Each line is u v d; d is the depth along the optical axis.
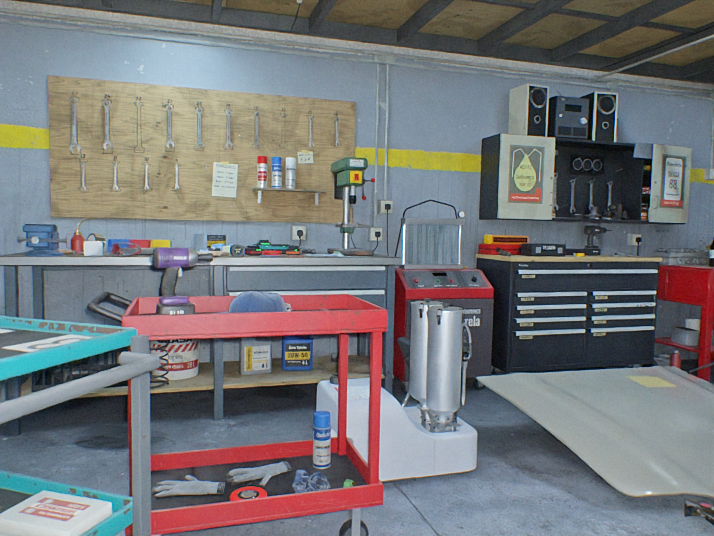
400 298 3.623
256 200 3.657
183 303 1.860
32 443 2.724
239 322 1.651
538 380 2.928
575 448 2.371
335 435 2.478
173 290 1.860
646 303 4.011
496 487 2.347
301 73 3.702
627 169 4.422
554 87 4.262
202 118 3.522
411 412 2.753
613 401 2.745
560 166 4.310
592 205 4.355
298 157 3.715
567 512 2.147
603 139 4.156
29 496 1.161
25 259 2.735
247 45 3.589
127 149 3.410
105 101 3.321
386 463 2.322
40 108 3.279
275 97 3.643
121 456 2.591
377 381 1.805
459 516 2.102
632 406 2.711
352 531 1.845
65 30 3.286
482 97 4.094
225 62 3.558
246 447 2.118
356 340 3.952
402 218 3.828
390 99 3.893
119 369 0.887
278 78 3.661
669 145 4.234
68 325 1.114
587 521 2.083
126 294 3.490
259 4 3.434
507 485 2.367
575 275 3.848
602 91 4.389
